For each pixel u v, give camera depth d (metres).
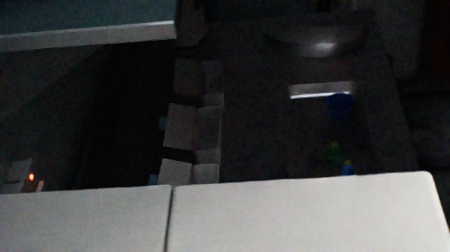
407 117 2.748
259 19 1.640
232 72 1.476
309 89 1.362
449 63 2.619
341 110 1.273
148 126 1.360
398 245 0.563
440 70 2.639
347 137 1.258
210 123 1.310
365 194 0.612
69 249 0.602
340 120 1.294
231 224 0.603
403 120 1.284
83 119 1.211
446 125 2.683
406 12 2.500
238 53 1.533
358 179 0.628
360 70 1.427
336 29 1.495
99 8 0.706
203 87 1.406
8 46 0.691
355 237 0.575
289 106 1.351
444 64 2.623
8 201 0.660
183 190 0.644
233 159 1.253
